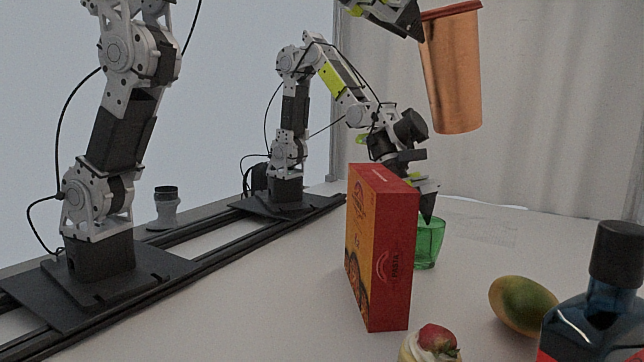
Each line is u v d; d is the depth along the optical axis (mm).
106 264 558
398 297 518
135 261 601
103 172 503
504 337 521
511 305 454
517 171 1152
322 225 951
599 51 977
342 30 1325
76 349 467
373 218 491
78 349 468
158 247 759
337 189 1312
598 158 1033
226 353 474
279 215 908
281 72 911
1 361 404
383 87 1311
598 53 979
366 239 532
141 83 455
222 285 642
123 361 451
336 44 1323
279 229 855
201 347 483
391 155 776
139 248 694
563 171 1083
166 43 454
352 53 1342
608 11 951
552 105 1059
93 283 544
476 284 670
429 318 563
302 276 683
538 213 1101
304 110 949
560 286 668
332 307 586
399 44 1253
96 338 491
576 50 1009
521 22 1056
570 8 994
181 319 541
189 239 828
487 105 1161
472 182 1231
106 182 529
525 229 962
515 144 1130
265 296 612
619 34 951
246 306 581
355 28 1320
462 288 655
